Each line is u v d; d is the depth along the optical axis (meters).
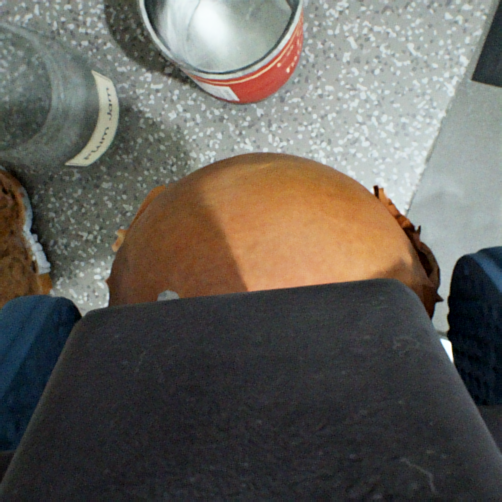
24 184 0.428
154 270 0.122
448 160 1.269
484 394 0.122
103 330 0.056
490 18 1.235
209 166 0.138
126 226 0.425
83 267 0.431
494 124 1.254
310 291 0.058
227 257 0.116
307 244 0.116
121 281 0.135
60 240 0.430
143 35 0.410
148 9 0.305
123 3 0.409
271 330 0.053
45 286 0.422
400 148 0.402
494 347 0.114
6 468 0.075
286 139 0.408
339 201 0.125
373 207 0.129
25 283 0.420
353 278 0.116
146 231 0.129
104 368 0.051
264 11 0.398
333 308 0.055
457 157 1.267
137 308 0.059
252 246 0.116
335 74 0.401
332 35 0.399
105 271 0.430
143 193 0.421
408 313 0.053
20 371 0.107
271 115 0.408
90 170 0.423
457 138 1.263
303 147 0.408
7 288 0.422
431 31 0.393
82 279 0.432
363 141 0.404
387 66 0.398
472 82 1.250
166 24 0.343
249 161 0.135
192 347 0.052
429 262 0.146
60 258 0.432
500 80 1.241
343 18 0.397
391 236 0.127
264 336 0.052
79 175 0.424
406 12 0.394
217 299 0.059
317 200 0.123
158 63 0.411
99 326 0.057
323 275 0.115
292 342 0.051
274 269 0.114
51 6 0.413
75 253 0.430
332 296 0.056
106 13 0.411
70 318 0.133
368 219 0.125
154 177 0.419
